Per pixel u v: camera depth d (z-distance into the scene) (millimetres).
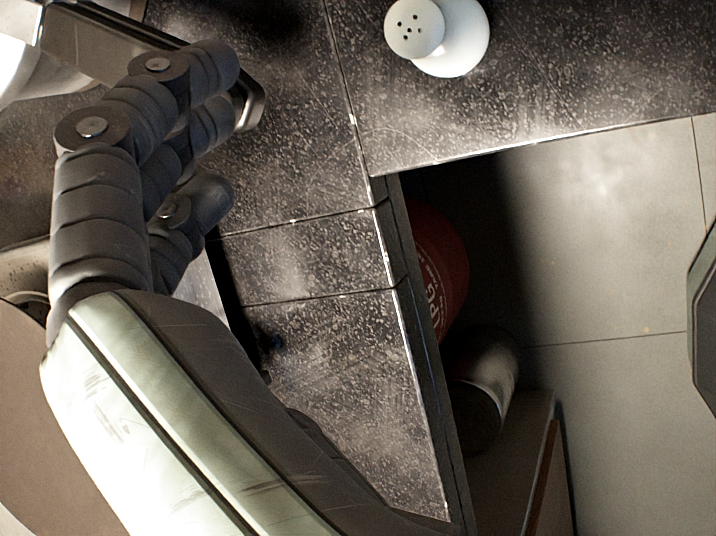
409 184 1298
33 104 526
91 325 98
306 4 398
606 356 1246
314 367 493
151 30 337
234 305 505
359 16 388
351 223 439
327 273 460
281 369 507
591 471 1343
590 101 350
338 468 97
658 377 1214
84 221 121
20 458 491
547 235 1217
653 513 1313
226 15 423
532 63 356
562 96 356
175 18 440
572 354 1275
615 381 1255
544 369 1311
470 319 1343
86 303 102
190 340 99
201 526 83
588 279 1212
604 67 340
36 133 535
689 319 1047
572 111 356
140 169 176
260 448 90
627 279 1179
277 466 88
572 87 352
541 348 1299
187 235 205
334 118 418
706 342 949
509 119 373
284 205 455
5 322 423
